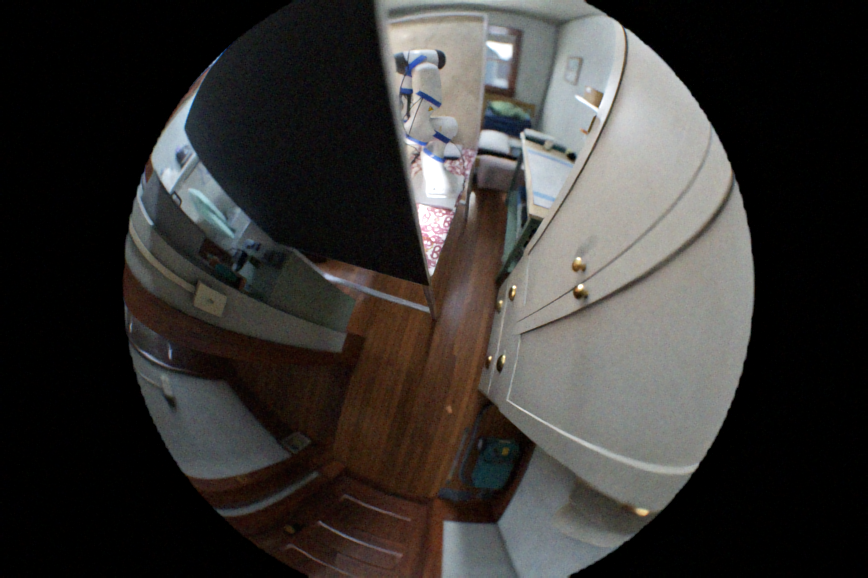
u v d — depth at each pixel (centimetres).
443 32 35.7
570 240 45.0
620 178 22.0
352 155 24.6
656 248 14.0
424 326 143.1
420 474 95.5
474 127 96.9
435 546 30.4
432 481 92.5
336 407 117.0
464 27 30.3
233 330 35.8
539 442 29.5
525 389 50.3
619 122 16.5
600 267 29.0
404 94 55.0
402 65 34.3
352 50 7.8
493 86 185.8
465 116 90.8
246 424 67.3
